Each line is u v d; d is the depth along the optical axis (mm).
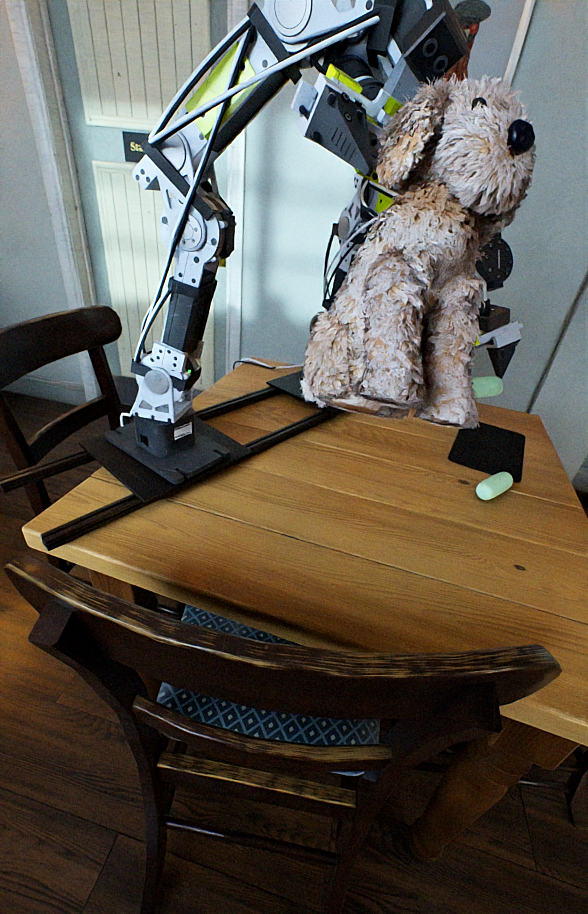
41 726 1038
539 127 1388
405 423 992
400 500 730
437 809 767
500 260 574
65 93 1766
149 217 1943
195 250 532
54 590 344
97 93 1736
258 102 477
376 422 982
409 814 957
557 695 452
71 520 611
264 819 924
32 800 917
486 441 944
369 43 397
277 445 850
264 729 642
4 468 1912
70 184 1911
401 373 291
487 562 618
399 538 646
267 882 842
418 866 884
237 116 472
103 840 873
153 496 635
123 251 2058
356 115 338
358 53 438
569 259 1551
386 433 939
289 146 1584
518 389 1840
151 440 702
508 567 613
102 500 656
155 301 575
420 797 986
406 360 292
